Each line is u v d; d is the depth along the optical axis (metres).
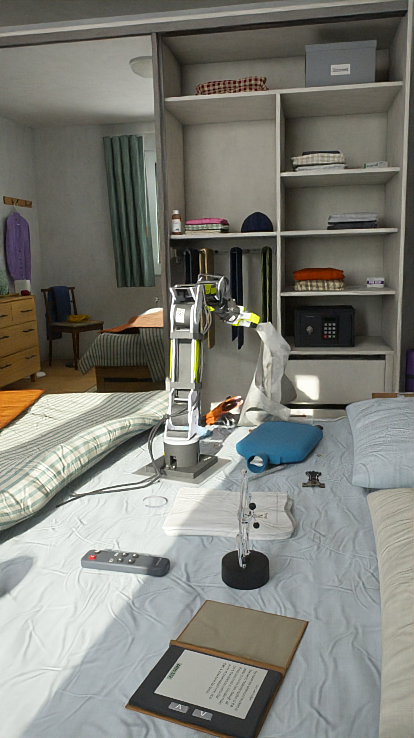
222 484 1.491
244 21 2.765
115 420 1.694
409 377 3.095
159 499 1.409
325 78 2.896
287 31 2.983
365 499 1.376
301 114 3.341
